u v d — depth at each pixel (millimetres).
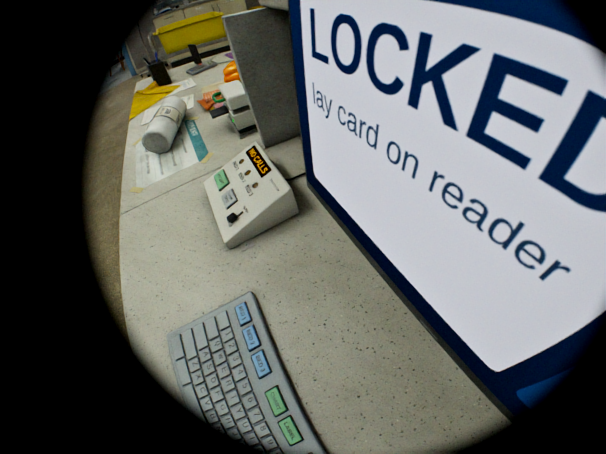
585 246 91
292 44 243
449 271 172
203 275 408
